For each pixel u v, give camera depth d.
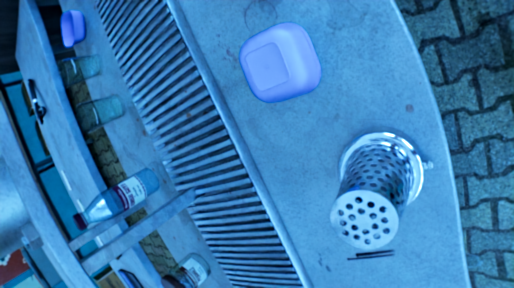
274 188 0.454
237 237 0.555
